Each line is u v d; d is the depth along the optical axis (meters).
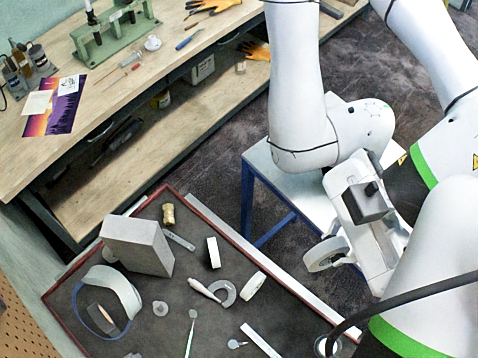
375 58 2.689
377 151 0.838
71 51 1.448
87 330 0.792
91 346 0.771
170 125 2.026
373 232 0.478
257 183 2.113
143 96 1.453
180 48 1.408
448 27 0.494
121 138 1.928
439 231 0.225
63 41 1.493
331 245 0.517
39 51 1.294
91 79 1.346
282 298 0.838
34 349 0.457
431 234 0.230
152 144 1.960
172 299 0.839
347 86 2.517
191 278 0.867
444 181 0.256
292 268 1.847
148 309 0.825
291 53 0.655
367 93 2.484
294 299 0.836
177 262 0.888
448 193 0.237
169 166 1.957
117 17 1.361
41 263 1.222
